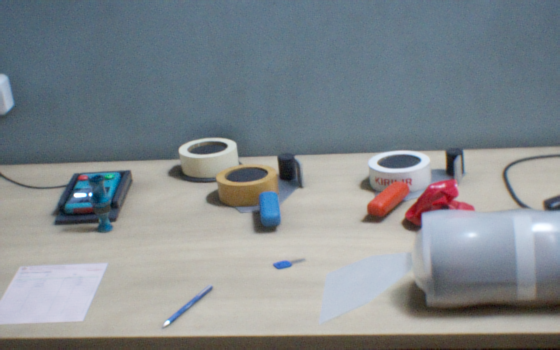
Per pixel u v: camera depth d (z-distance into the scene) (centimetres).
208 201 244.1
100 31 255.5
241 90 257.4
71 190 249.5
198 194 247.7
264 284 210.1
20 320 206.1
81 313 206.4
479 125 254.1
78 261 224.8
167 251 225.2
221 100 259.1
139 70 258.4
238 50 253.5
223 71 256.0
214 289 210.1
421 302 199.6
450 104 252.8
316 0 246.5
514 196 231.8
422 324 193.2
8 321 206.2
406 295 202.1
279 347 195.4
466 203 224.0
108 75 259.8
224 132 262.3
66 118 265.7
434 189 222.8
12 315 208.0
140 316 203.8
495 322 191.7
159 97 260.6
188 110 261.1
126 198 249.2
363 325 194.6
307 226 229.5
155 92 260.2
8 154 271.6
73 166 267.8
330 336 193.2
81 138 267.4
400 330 192.1
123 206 245.7
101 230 234.8
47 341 200.8
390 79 252.1
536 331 188.3
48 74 261.5
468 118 253.7
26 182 261.9
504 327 190.1
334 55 251.3
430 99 252.9
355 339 192.9
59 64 260.1
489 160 250.0
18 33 258.1
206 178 252.9
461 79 250.1
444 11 244.1
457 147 257.0
